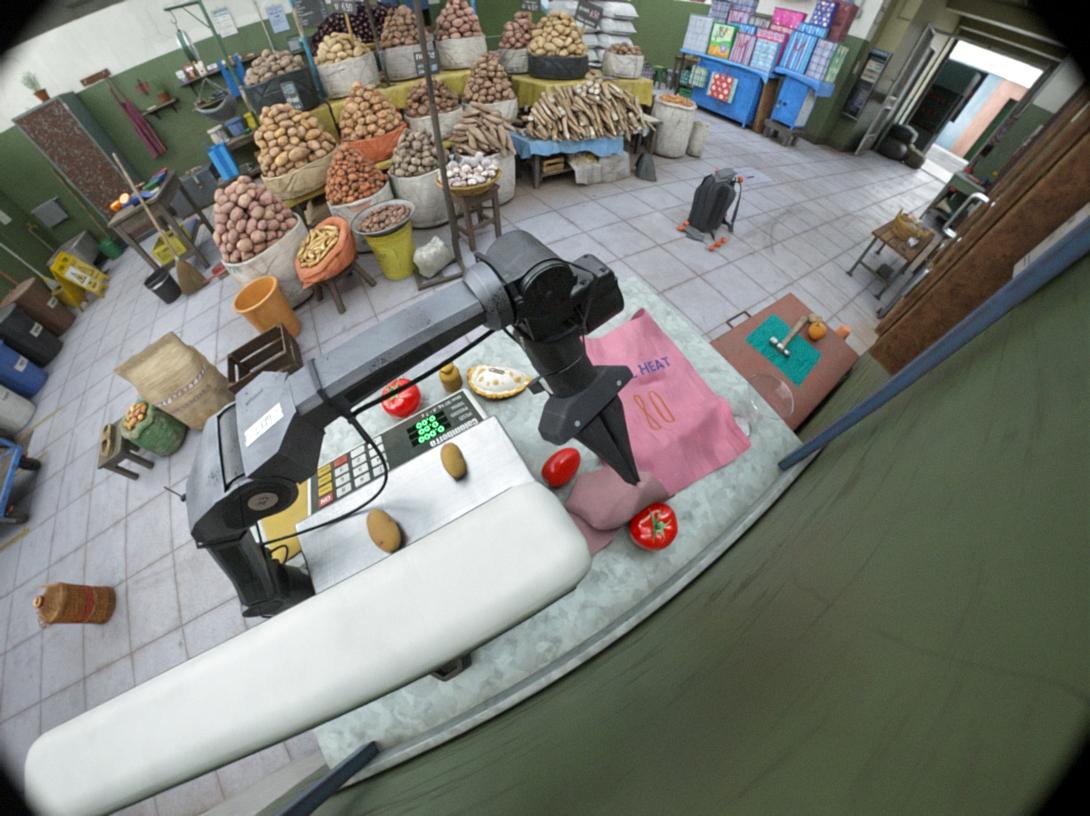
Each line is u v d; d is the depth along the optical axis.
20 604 0.961
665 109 2.783
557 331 0.315
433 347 0.239
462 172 1.810
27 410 1.605
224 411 0.219
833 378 1.108
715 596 0.320
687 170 3.083
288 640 0.073
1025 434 0.106
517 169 2.781
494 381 0.625
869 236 2.695
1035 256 0.198
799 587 0.202
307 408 0.208
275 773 0.698
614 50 2.398
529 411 0.631
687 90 4.643
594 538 0.509
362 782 0.298
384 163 2.161
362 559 0.391
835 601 0.153
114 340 2.045
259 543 0.364
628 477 0.407
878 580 0.135
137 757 0.050
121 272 2.688
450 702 0.397
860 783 0.057
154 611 1.071
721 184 2.060
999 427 0.130
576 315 0.324
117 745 0.050
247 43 2.466
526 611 0.084
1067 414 0.087
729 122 4.442
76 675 0.856
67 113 1.684
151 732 0.054
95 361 1.927
